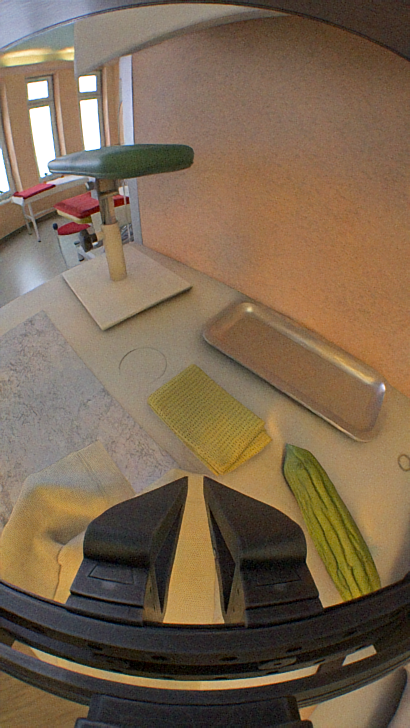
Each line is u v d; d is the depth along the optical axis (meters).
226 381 0.273
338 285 0.269
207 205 0.332
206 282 0.399
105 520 0.061
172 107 0.249
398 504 0.177
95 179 0.251
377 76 0.093
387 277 0.218
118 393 0.258
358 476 0.201
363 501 0.184
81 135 2.929
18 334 0.309
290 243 0.283
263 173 0.247
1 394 0.243
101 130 3.073
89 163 0.170
